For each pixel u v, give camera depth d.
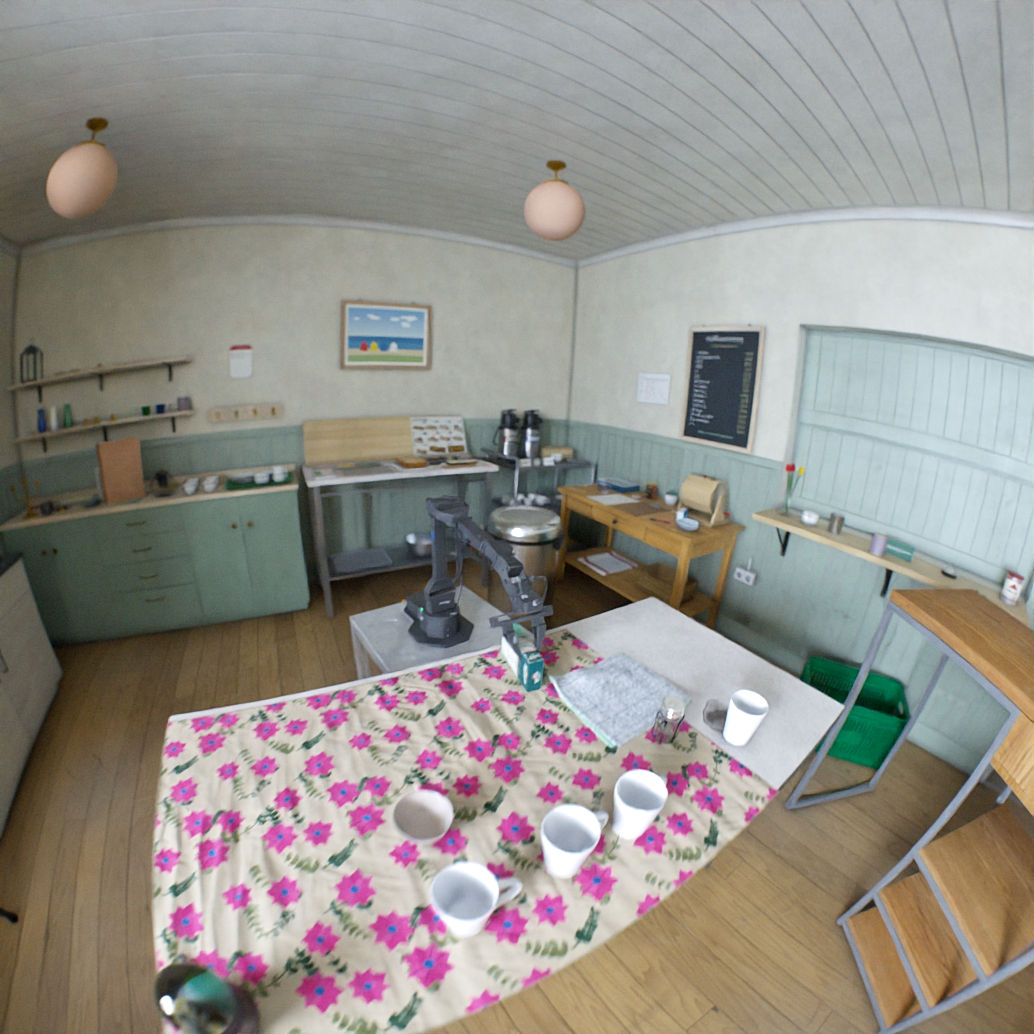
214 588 2.212
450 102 1.135
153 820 1.011
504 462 3.117
